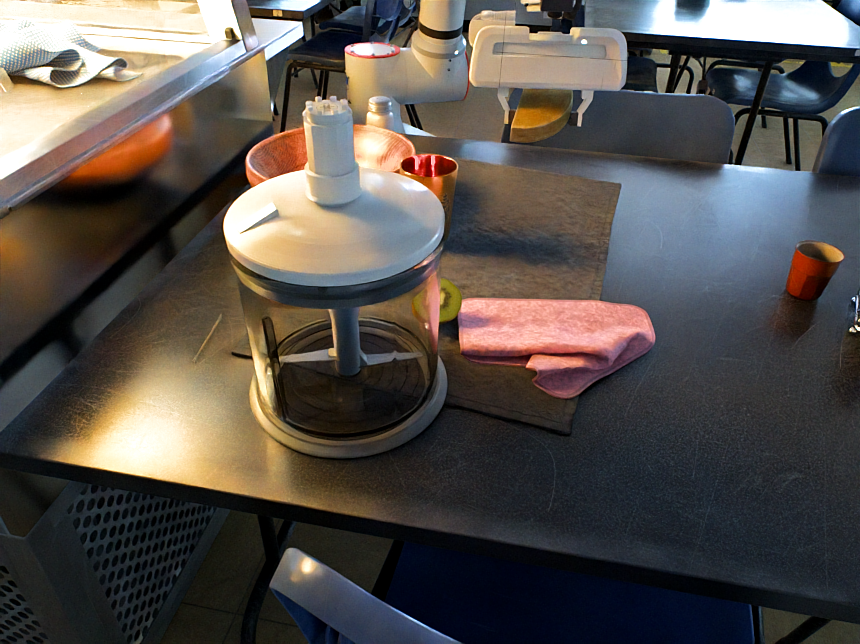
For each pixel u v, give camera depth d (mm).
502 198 1077
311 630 582
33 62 948
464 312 811
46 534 781
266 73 1206
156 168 904
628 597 835
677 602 825
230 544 1399
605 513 582
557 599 836
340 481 603
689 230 1012
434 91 1434
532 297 846
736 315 832
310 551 1390
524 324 794
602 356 732
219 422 659
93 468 608
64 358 772
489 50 852
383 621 411
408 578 839
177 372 718
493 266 905
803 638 1171
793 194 1127
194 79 980
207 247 934
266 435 646
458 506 584
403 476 609
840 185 1162
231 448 632
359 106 1419
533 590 844
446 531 563
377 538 1420
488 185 1116
